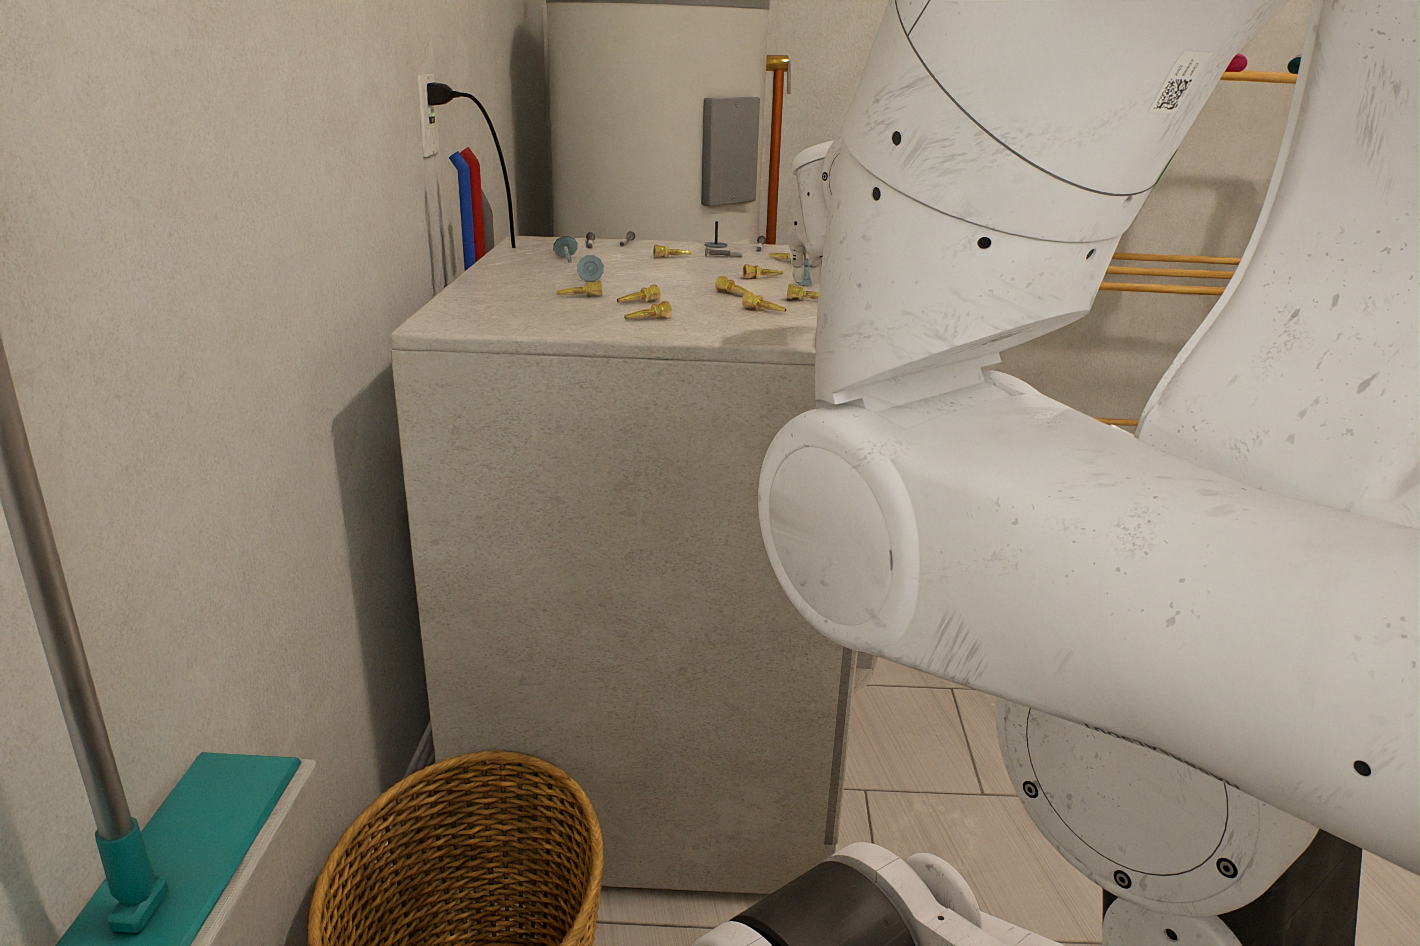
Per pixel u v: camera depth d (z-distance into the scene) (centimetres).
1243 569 24.7
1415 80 35.2
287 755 109.9
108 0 73.4
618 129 189.5
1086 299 30.5
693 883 146.4
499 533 123.9
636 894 148.1
